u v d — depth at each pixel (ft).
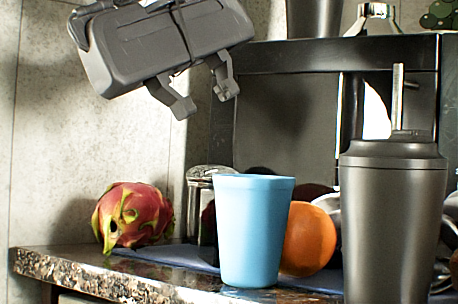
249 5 3.814
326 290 2.224
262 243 2.221
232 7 2.643
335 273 2.583
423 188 1.873
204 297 2.173
